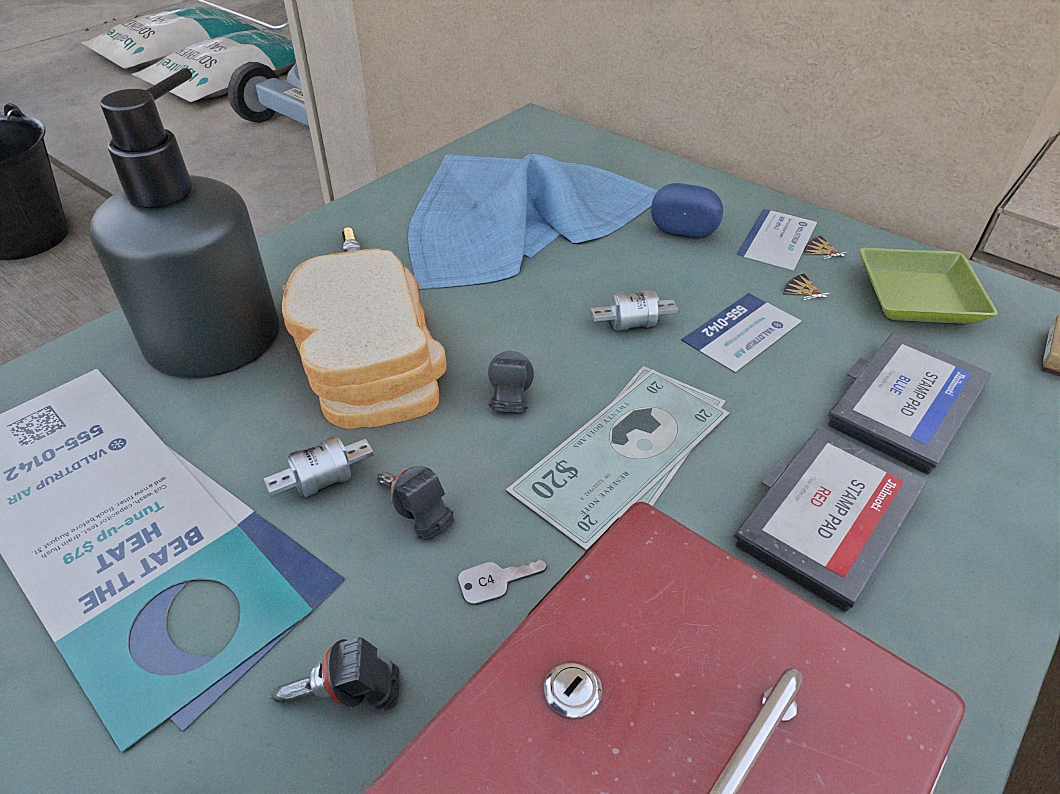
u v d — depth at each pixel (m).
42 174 1.856
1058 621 0.421
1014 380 0.561
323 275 0.554
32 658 0.401
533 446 0.511
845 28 0.685
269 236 0.692
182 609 0.422
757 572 0.345
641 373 0.562
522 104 0.980
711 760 0.286
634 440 0.513
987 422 0.530
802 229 0.705
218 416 0.529
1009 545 0.457
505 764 0.285
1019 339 0.595
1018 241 0.684
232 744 0.370
